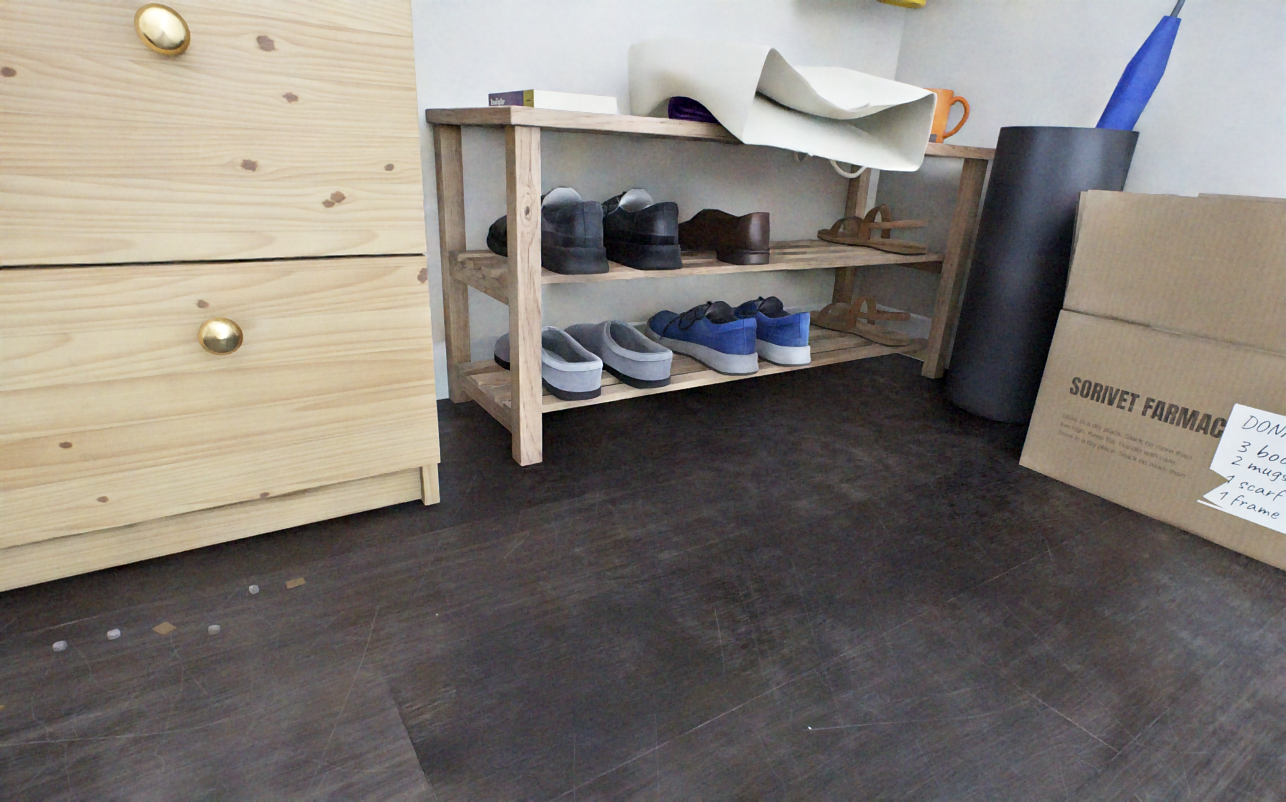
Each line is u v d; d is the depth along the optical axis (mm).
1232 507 833
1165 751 542
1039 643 655
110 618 616
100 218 561
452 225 1052
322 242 657
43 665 561
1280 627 702
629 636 632
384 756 495
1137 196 848
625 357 1058
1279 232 748
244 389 661
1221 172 1078
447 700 548
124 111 548
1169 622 699
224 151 591
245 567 696
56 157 535
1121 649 654
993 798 492
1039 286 1124
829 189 1520
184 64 558
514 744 512
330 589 671
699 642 630
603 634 633
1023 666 624
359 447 743
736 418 1162
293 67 599
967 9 1361
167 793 460
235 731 509
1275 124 1019
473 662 589
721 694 571
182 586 662
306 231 646
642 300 1343
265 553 721
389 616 639
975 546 816
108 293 580
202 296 617
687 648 621
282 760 488
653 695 566
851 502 903
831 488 938
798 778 498
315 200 642
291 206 632
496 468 936
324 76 613
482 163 1087
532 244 847
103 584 659
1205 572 792
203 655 579
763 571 742
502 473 923
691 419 1146
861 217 1444
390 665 580
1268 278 765
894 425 1173
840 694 578
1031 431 1022
